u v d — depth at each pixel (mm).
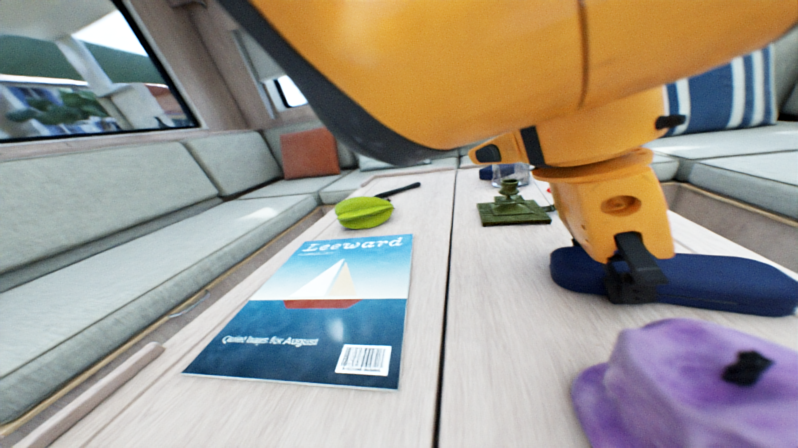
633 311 222
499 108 98
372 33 91
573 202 190
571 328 217
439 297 281
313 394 201
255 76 1604
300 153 1527
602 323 216
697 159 752
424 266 344
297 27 83
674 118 144
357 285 321
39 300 597
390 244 411
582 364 188
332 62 94
